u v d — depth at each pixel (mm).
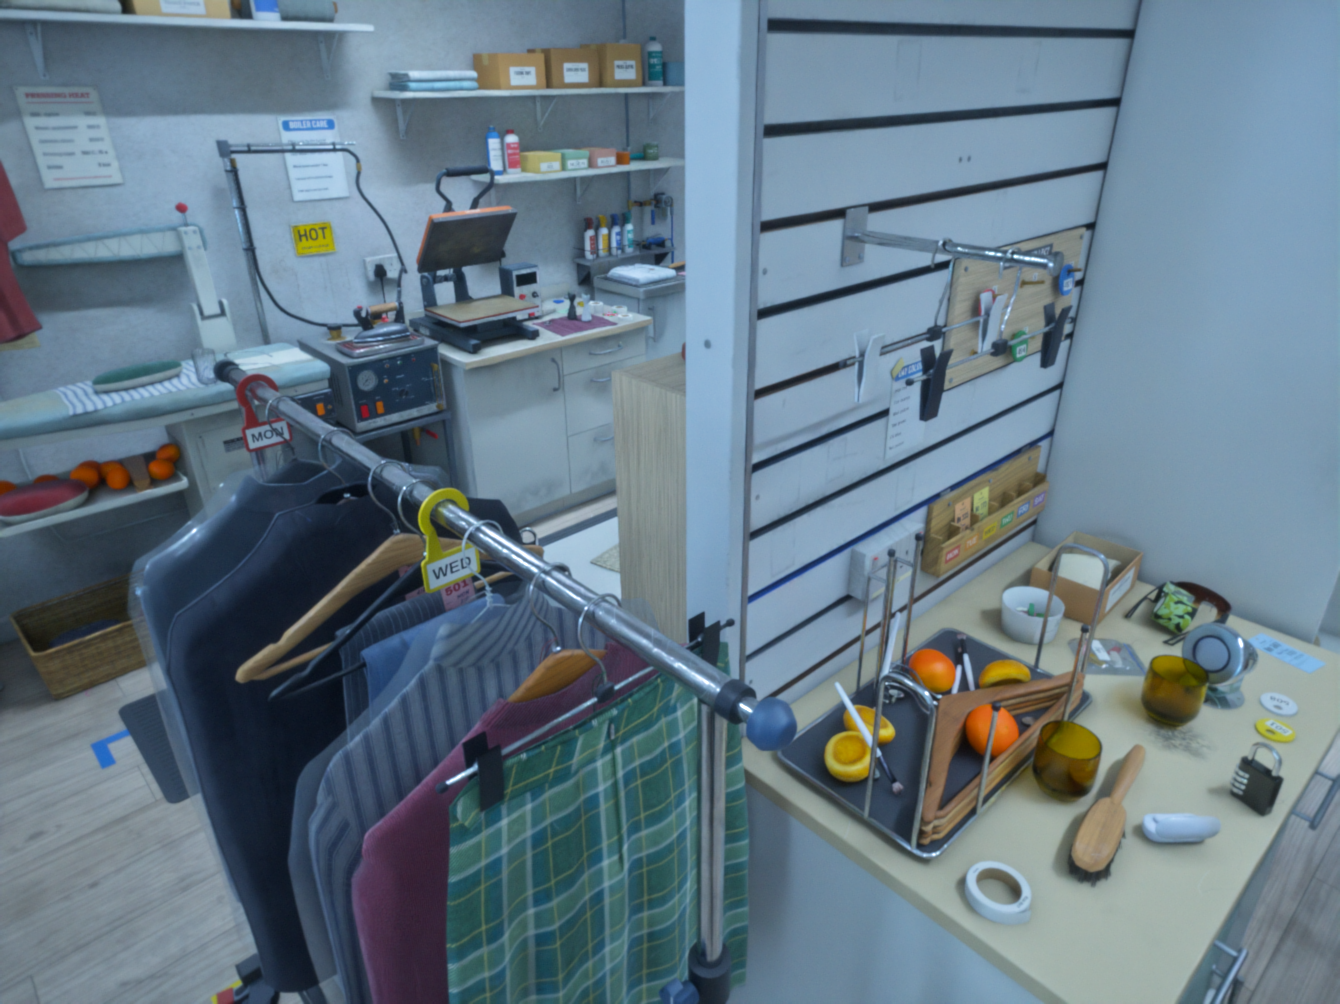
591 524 3826
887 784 1198
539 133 3866
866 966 1190
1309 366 1405
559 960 903
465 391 3346
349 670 1047
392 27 3313
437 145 3569
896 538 1378
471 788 760
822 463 1227
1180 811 1172
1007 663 1327
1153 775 1231
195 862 2222
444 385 3456
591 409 3807
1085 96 1407
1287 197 1361
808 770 1223
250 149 2999
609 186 4208
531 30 3693
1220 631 1342
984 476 1580
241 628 1143
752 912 1362
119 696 2812
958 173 1230
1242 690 1397
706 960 833
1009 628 1518
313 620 1076
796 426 1158
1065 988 951
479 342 3334
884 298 1204
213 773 1174
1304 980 1927
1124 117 1490
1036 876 1079
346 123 3306
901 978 1143
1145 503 1657
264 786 1217
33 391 2909
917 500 1455
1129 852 1112
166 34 2855
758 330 1044
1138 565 1643
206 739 1151
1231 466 1530
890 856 1106
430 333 3535
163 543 3331
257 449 1403
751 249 994
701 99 942
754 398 1082
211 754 1162
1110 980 959
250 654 1154
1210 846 1121
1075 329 1654
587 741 842
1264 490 1505
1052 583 1354
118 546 3229
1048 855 1107
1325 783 2442
